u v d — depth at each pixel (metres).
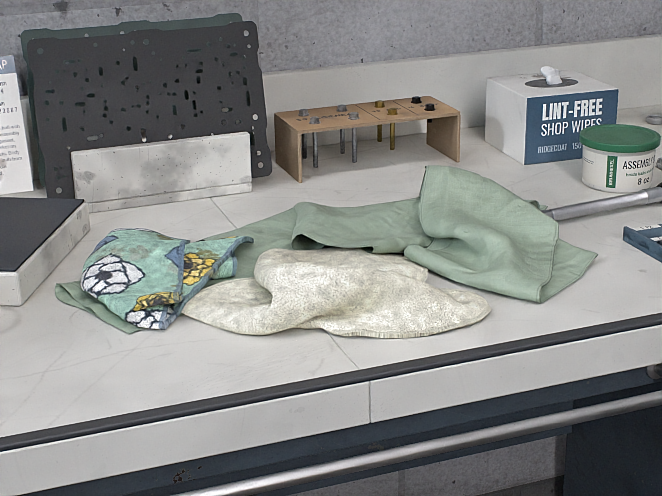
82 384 0.904
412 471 1.772
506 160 1.436
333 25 1.487
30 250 1.076
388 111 1.402
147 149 1.276
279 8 1.454
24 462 0.820
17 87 1.355
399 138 1.537
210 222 1.245
